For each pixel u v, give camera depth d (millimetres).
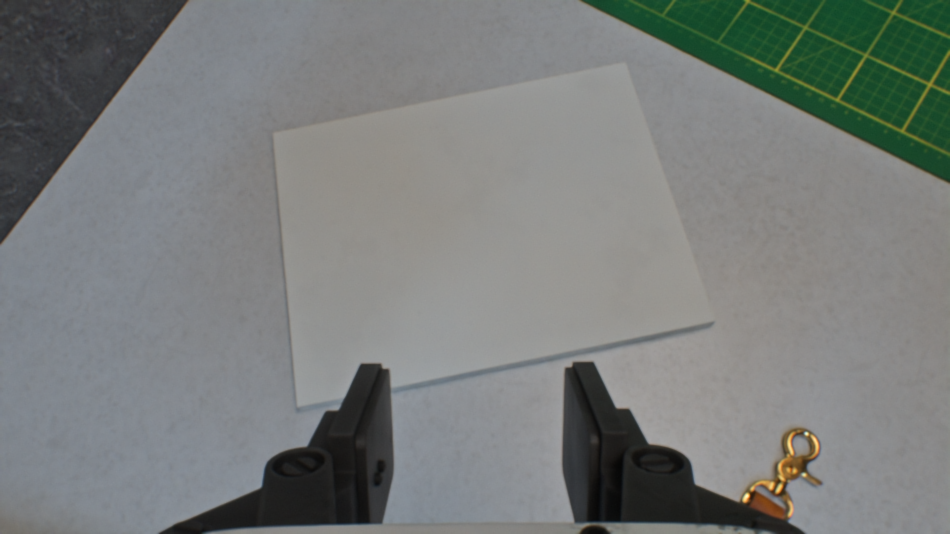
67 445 433
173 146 516
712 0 530
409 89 521
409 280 447
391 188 475
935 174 462
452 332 432
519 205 463
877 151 474
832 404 411
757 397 415
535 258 447
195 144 515
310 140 495
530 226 456
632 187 462
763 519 106
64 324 466
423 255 454
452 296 441
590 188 464
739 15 523
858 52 503
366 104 519
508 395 426
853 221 455
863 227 453
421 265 451
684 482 110
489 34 536
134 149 517
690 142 486
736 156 480
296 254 460
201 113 526
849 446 401
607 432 123
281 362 445
